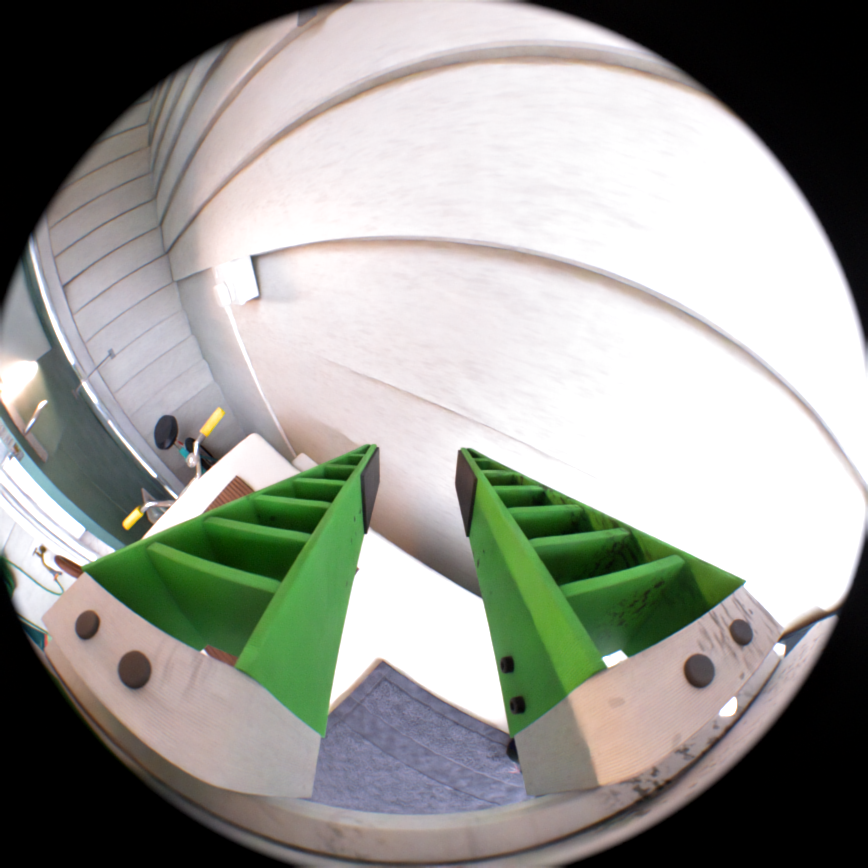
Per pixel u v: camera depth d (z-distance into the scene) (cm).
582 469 19.9
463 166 10.6
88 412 46.2
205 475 30.3
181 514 25.6
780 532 8.0
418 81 6.6
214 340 67.9
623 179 6.6
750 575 12.1
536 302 15.4
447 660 17.7
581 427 18.2
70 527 63.9
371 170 13.2
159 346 78.3
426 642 18.8
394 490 47.4
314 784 7.4
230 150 14.5
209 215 27.9
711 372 10.1
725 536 12.8
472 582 59.5
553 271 13.6
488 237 13.0
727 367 9.1
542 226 11.0
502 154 9.1
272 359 45.8
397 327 23.1
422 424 31.0
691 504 14.5
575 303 13.9
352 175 14.1
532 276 14.5
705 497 13.4
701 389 11.0
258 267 30.3
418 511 46.6
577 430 18.5
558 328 15.5
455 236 14.0
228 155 15.2
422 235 15.1
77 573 14.5
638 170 5.8
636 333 12.5
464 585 63.2
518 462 25.9
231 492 28.2
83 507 25.5
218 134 12.9
